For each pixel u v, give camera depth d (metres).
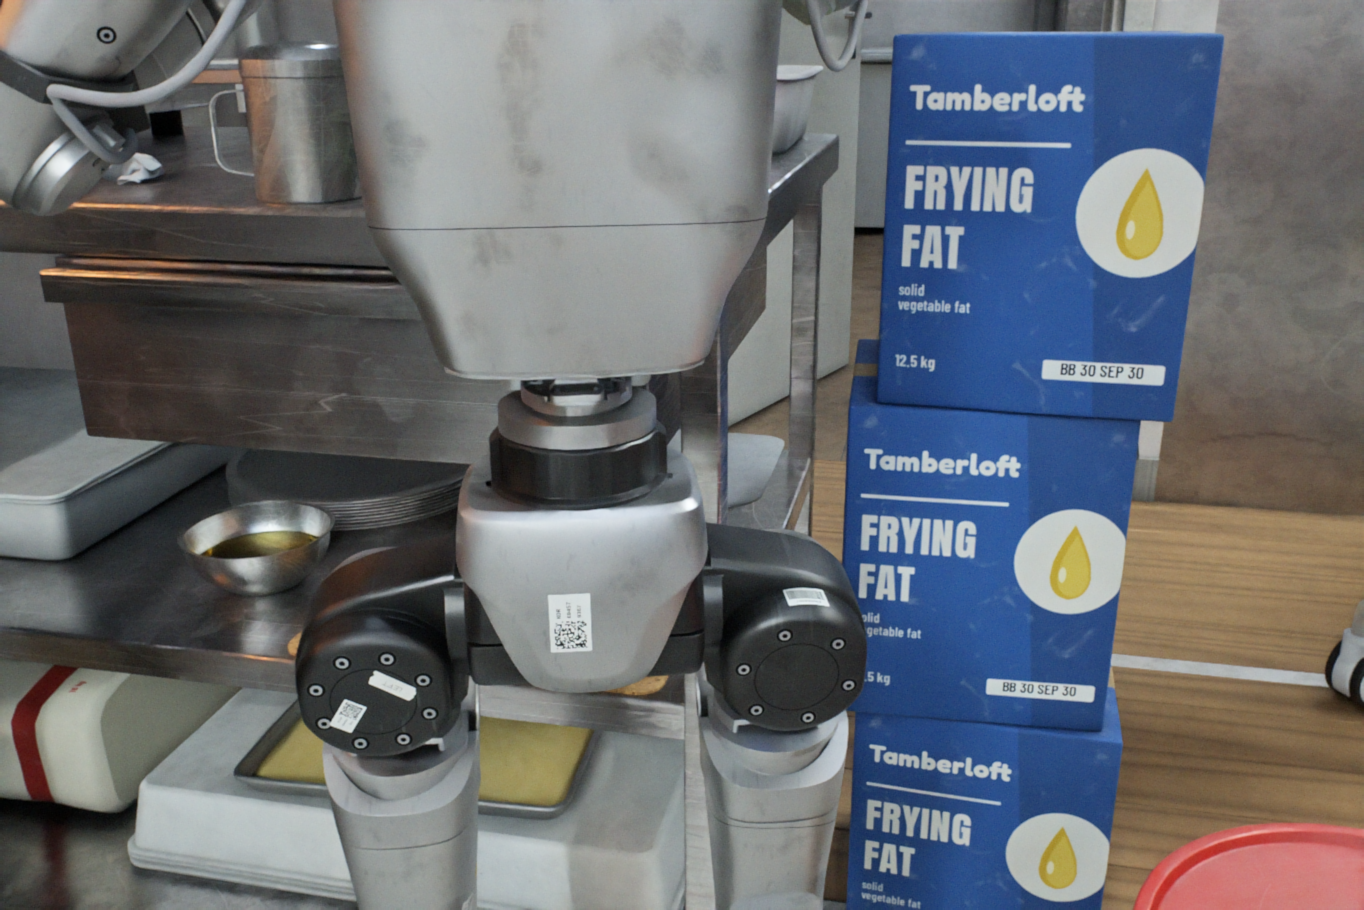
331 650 0.632
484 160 0.534
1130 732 1.785
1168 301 1.036
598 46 0.520
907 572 1.169
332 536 1.246
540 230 0.549
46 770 1.320
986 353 1.088
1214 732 1.784
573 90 0.526
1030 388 1.089
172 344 0.916
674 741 1.327
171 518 1.295
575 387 0.618
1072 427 1.097
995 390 1.098
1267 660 1.983
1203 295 2.482
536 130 0.532
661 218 0.553
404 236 0.547
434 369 0.874
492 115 0.527
